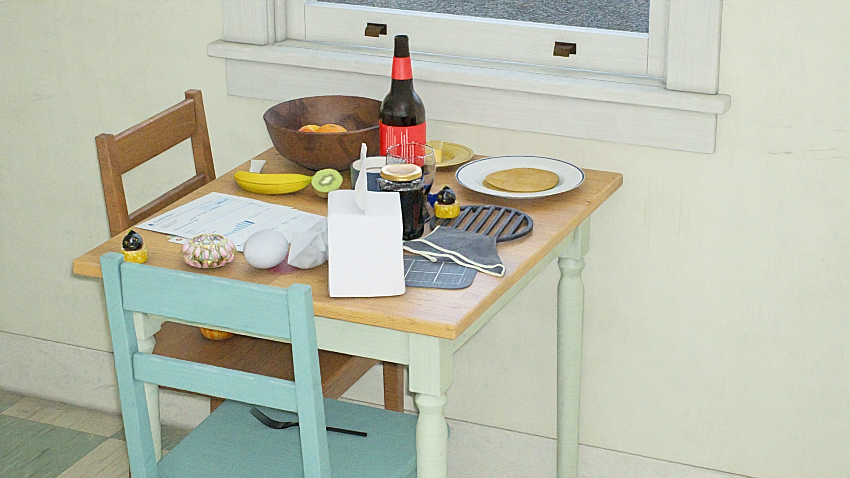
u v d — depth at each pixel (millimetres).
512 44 3445
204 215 3139
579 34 3380
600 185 3286
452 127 3503
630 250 3426
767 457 3447
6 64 3921
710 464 3505
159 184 3851
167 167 3828
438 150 3381
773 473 3453
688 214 3351
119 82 3808
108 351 4067
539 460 3649
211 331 3357
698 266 3377
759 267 3326
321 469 2657
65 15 3810
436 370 2776
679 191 3343
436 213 3094
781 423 3411
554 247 3050
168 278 2629
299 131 3278
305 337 2557
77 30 3810
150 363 2716
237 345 3355
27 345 4145
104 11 3764
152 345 3035
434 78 3428
